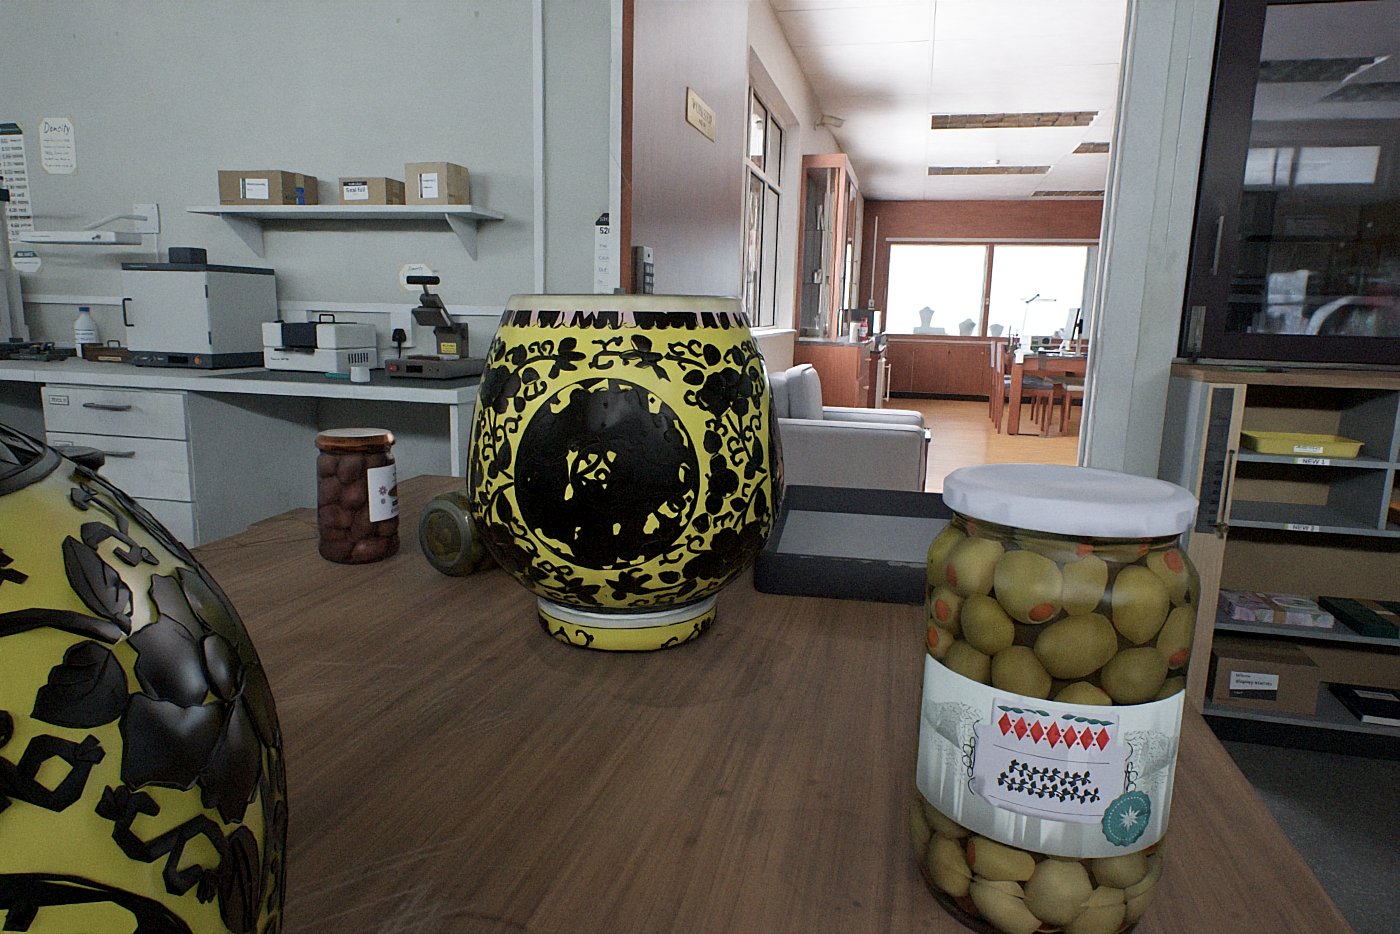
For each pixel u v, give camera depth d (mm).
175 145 3129
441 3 2820
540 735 477
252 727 165
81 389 2642
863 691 543
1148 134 2408
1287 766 2257
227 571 749
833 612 684
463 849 376
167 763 137
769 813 408
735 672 566
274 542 842
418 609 668
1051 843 303
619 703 518
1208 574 2295
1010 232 11200
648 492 516
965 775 316
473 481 567
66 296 3320
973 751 313
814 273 5907
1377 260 2406
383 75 2906
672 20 1874
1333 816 2033
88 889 120
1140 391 2535
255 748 163
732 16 2415
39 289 3370
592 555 525
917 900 350
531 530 532
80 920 118
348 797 413
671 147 1930
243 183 2863
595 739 474
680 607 585
